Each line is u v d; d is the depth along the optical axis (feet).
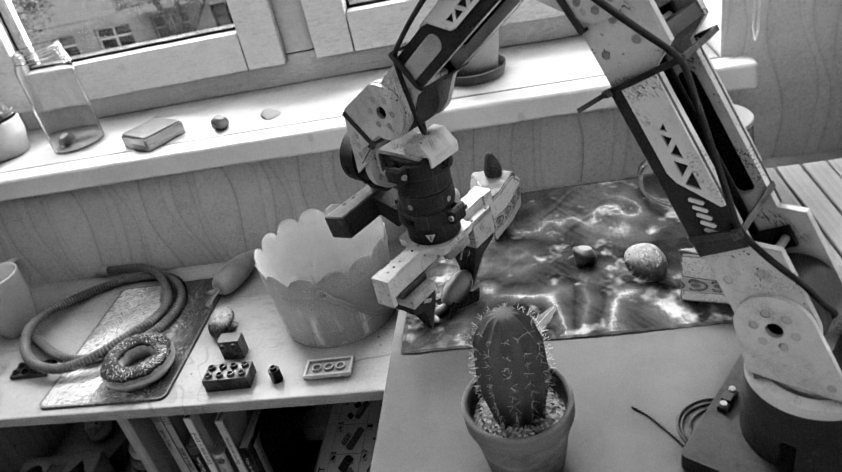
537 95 3.172
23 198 3.915
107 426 4.318
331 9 3.759
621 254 2.637
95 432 4.204
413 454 2.020
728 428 1.807
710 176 1.450
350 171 2.368
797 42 3.063
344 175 3.645
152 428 3.262
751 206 1.623
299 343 3.173
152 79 4.076
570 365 2.197
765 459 1.701
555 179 3.545
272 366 2.957
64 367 3.246
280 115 3.654
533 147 3.460
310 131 3.372
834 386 1.503
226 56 3.958
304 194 3.730
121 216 3.920
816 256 1.577
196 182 3.752
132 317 3.629
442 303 2.556
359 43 3.848
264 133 3.470
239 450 3.319
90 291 3.889
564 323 2.366
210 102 4.117
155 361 3.094
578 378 2.143
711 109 1.588
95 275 4.175
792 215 1.566
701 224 1.528
